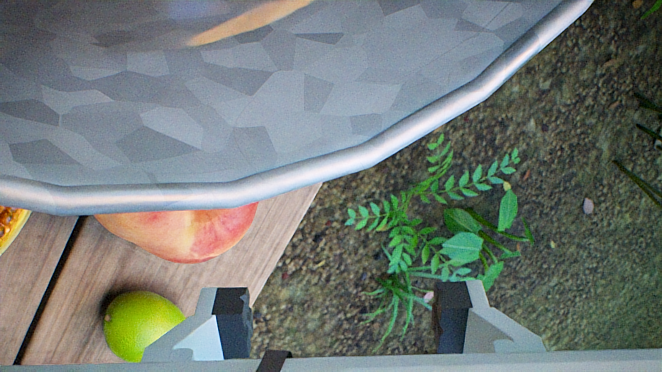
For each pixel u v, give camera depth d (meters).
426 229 1.644
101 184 0.187
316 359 0.168
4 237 0.347
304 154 0.222
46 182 0.177
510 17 0.242
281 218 0.470
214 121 0.226
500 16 0.243
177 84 0.238
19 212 0.351
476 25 0.246
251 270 0.484
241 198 0.209
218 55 0.255
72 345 0.439
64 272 0.404
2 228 0.340
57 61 0.228
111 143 0.202
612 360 0.164
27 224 0.373
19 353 0.430
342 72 0.248
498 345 0.181
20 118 0.192
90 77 0.227
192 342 0.192
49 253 0.391
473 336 0.200
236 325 0.201
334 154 0.223
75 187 0.182
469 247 1.729
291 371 0.164
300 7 0.272
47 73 0.219
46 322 0.418
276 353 0.169
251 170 0.214
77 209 0.182
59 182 0.181
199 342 0.195
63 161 0.185
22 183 0.171
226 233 0.355
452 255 1.716
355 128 0.230
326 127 0.230
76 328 0.433
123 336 0.408
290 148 0.222
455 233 1.775
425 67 0.243
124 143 0.204
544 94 1.714
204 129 0.222
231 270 0.474
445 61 0.242
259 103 0.237
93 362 0.457
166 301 0.427
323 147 0.224
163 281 0.448
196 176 0.205
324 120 0.232
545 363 0.164
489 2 0.247
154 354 0.182
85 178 0.186
